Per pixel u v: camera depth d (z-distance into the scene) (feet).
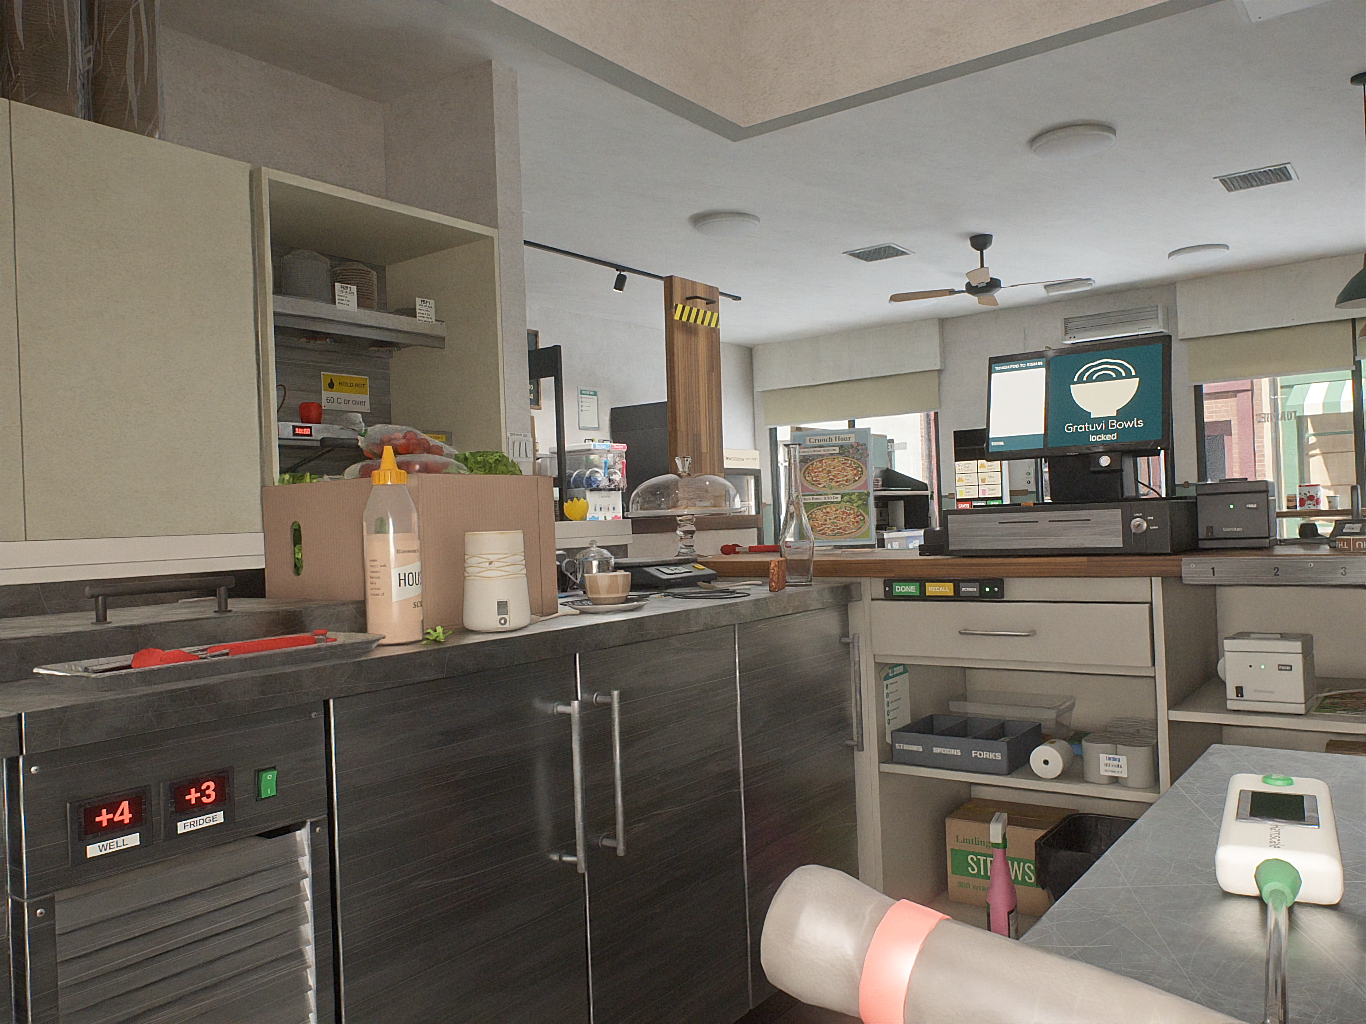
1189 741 6.996
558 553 7.922
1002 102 13.978
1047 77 13.221
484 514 5.477
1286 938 1.113
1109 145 15.457
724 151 15.421
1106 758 6.833
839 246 21.165
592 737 5.365
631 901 5.566
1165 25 11.906
